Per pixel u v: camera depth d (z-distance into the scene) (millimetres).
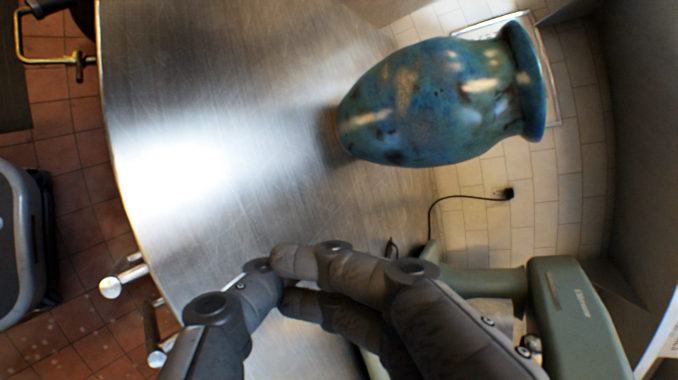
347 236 292
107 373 429
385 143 229
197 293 137
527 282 358
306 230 236
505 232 561
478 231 615
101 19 77
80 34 408
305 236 234
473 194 593
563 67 328
